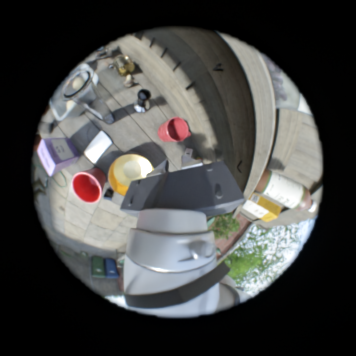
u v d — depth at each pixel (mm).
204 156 399
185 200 59
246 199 149
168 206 59
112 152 209
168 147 319
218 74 66
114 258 1313
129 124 207
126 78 117
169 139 229
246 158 192
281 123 61
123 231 1241
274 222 307
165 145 308
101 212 879
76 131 103
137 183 92
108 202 927
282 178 81
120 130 199
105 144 181
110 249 1139
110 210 975
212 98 188
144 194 77
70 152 93
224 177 61
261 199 201
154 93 198
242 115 111
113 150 209
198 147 373
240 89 67
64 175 386
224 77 66
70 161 96
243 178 270
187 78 161
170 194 67
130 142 233
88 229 723
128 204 71
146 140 261
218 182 60
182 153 368
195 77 144
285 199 65
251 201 227
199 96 228
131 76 121
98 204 831
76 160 129
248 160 190
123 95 149
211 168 71
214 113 239
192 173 77
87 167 166
